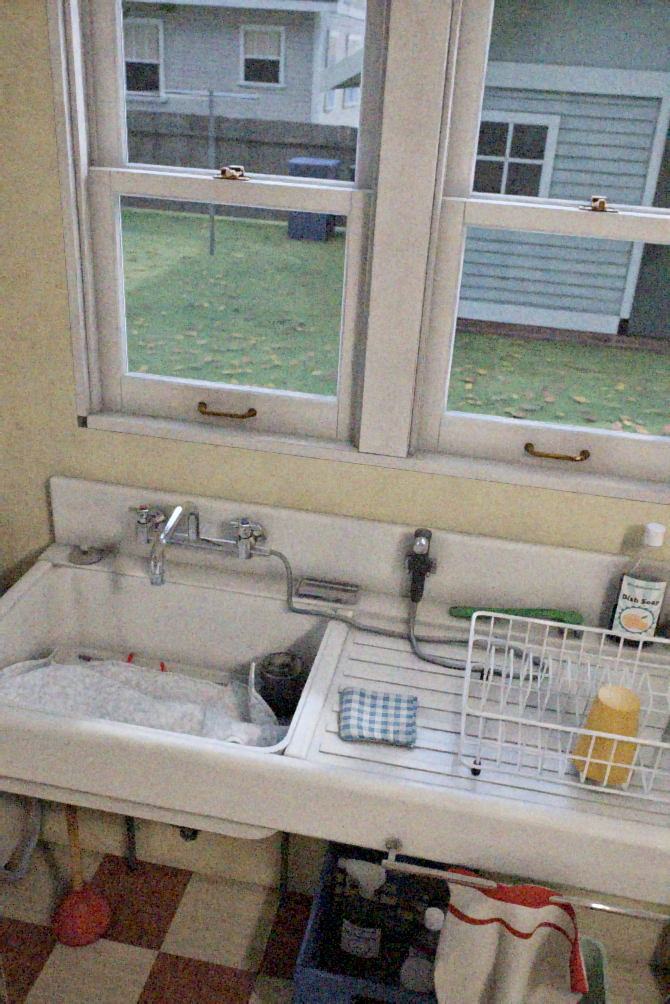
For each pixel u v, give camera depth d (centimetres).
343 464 168.7
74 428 176.7
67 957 200.9
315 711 143.2
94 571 177.6
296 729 139.1
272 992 196.2
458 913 130.9
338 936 209.0
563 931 128.7
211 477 175.4
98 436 176.4
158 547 152.1
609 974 204.8
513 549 166.1
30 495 185.4
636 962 208.0
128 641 182.2
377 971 202.2
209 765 132.9
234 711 168.5
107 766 137.0
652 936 203.7
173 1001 193.0
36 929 206.7
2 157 156.5
